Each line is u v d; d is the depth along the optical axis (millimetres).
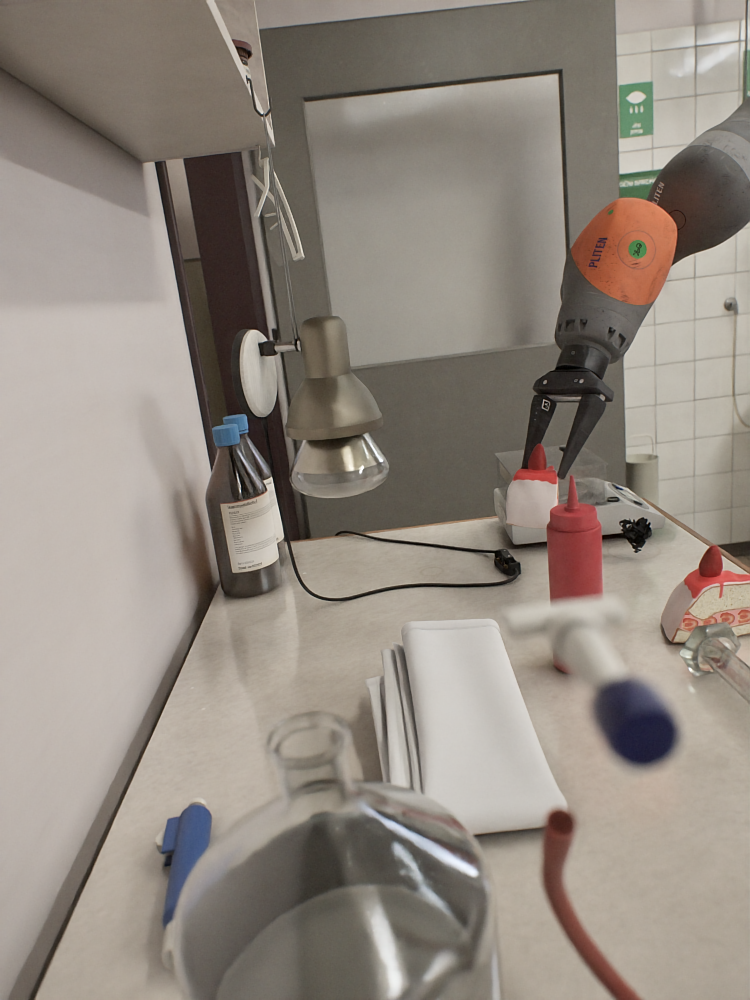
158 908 517
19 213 645
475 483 2531
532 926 467
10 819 510
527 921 471
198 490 1191
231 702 779
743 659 742
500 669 667
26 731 547
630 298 916
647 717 155
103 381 807
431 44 2162
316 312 2341
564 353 944
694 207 966
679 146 2589
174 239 1199
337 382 837
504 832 549
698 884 483
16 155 654
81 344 755
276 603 1025
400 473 2502
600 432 2514
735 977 418
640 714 154
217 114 875
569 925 302
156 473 966
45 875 549
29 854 530
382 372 2407
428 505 2540
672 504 2949
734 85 2542
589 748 633
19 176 655
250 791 631
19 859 516
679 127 2572
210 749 699
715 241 993
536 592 958
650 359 2788
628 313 919
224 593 1084
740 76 2535
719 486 2936
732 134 949
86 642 676
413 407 2445
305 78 2162
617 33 2492
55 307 699
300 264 2299
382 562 1132
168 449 1040
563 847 257
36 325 652
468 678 665
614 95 2235
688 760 603
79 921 514
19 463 588
